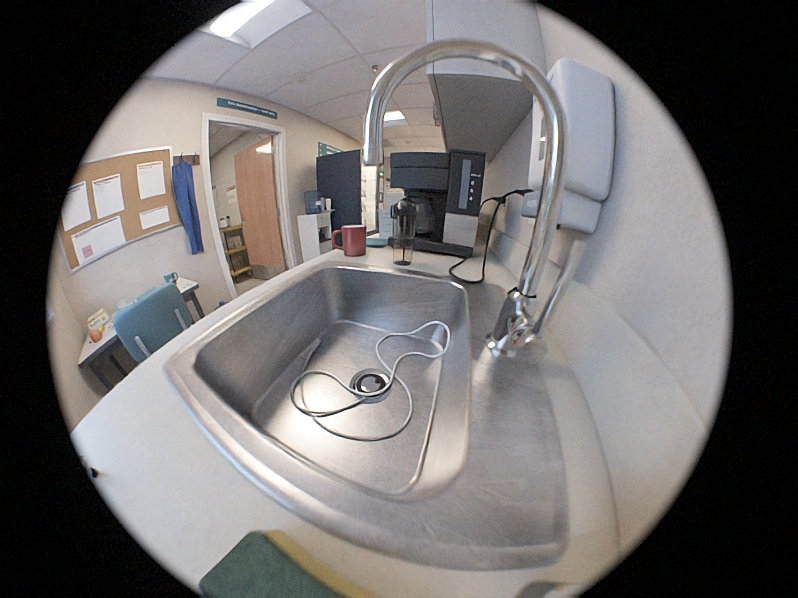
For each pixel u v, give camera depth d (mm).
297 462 105
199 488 63
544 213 130
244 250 2813
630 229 100
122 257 498
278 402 312
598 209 147
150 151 400
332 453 243
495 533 60
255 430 121
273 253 2363
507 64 63
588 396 134
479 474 100
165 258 854
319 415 301
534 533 51
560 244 267
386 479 213
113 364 459
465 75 229
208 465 82
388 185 4569
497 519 68
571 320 201
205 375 188
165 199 696
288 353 389
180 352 177
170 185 688
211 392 141
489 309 308
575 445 100
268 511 70
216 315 269
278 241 2224
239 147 1759
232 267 2458
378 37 477
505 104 307
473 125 508
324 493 89
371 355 443
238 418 125
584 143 103
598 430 101
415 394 351
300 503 79
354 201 2230
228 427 115
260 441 113
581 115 83
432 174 492
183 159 669
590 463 80
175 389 127
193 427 104
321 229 2345
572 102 79
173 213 805
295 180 1980
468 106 377
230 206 2401
